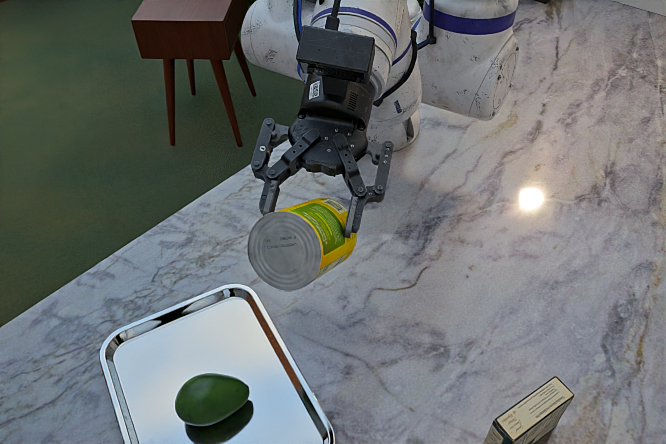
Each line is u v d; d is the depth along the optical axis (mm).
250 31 798
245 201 1125
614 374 850
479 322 918
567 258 1008
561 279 976
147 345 899
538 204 1104
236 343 898
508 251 1022
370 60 513
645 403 817
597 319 918
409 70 723
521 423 709
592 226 1061
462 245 1034
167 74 2425
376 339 900
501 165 1186
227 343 899
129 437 779
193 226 1080
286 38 773
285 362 863
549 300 946
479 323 917
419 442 784
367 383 847
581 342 889
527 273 986
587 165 1181
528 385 840
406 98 773
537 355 875
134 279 993
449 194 1128
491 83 988
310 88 595
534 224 1067
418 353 881
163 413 819
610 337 894
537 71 1436
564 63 1460
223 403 775
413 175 1170
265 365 870
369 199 581
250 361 875
